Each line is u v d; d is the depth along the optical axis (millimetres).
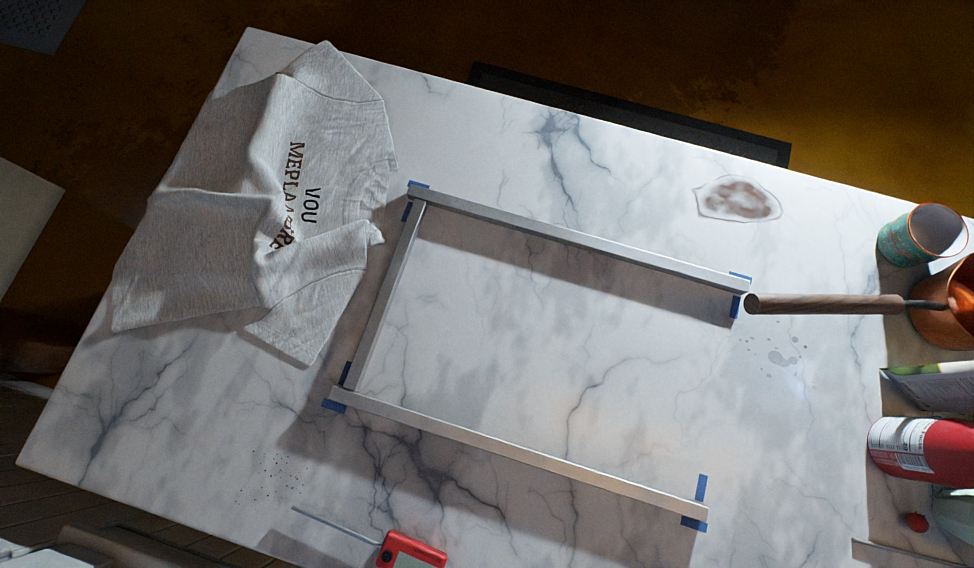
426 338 695
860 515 634
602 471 649
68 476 649
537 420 666
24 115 1751
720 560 621
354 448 657
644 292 712
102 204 1661
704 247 730
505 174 762
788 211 744
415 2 1875
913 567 618
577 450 656
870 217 741
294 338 693
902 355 687
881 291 711
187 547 786
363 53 1816
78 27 1849
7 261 1558
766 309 546
